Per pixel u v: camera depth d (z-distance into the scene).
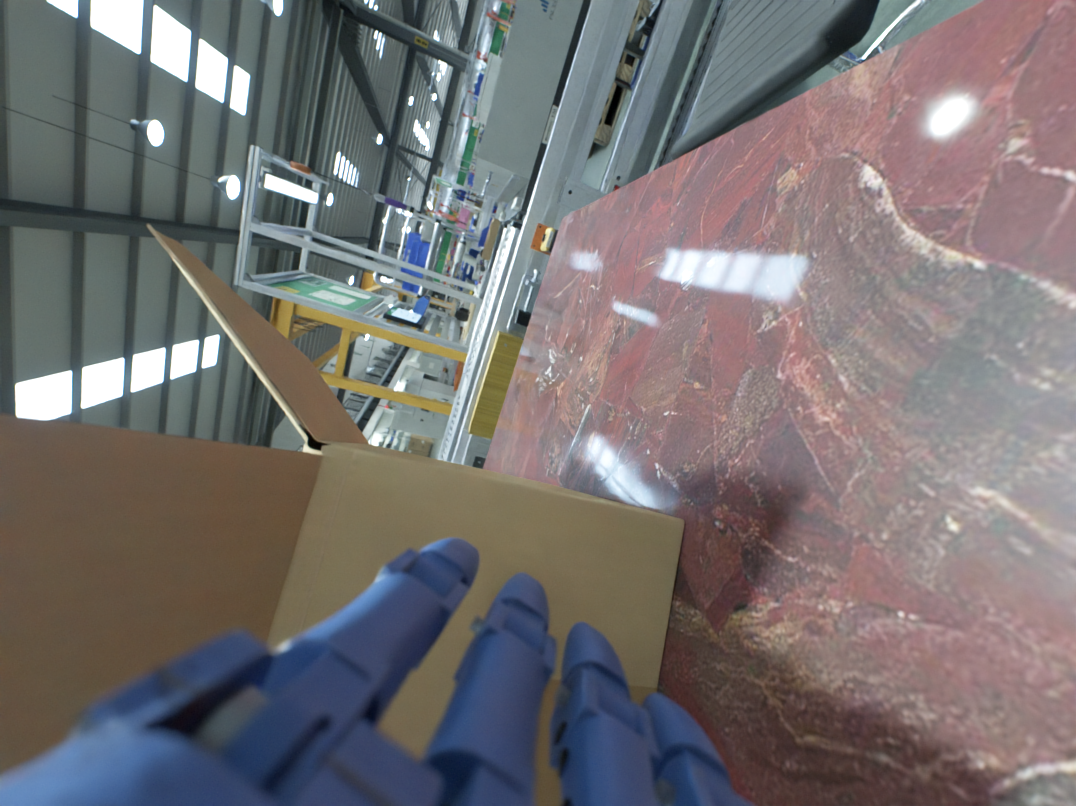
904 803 0.103
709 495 0.195
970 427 0.110
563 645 0.182
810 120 0.195
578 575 0.187
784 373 0.172
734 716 0.153
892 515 0.121
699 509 0.199
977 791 0.092
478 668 0.064
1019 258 0.109
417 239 3.786
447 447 2.347
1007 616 0.095
